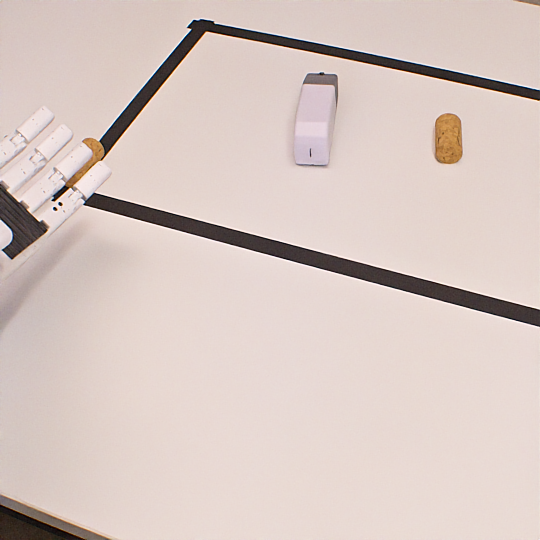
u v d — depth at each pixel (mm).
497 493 645
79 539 671
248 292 763
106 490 639
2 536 1430
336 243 801
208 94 936
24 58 979
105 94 936
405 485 648
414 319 747
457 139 860
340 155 876
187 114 914
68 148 880
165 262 784
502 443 672
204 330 736
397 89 944
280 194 840
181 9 1041
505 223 820
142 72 961
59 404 686
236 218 819
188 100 929
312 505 637
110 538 616
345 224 816
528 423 684
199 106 923
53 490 637
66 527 632
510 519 631
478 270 783
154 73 959
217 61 973
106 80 952
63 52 986
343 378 708
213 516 629
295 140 839
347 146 885
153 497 637
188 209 826
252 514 631
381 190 845
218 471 653
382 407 692
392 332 738
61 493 636
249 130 899
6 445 660
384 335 736
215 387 701
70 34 1009
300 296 761
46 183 679
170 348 724
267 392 699
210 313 748
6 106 924
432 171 863
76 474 647
